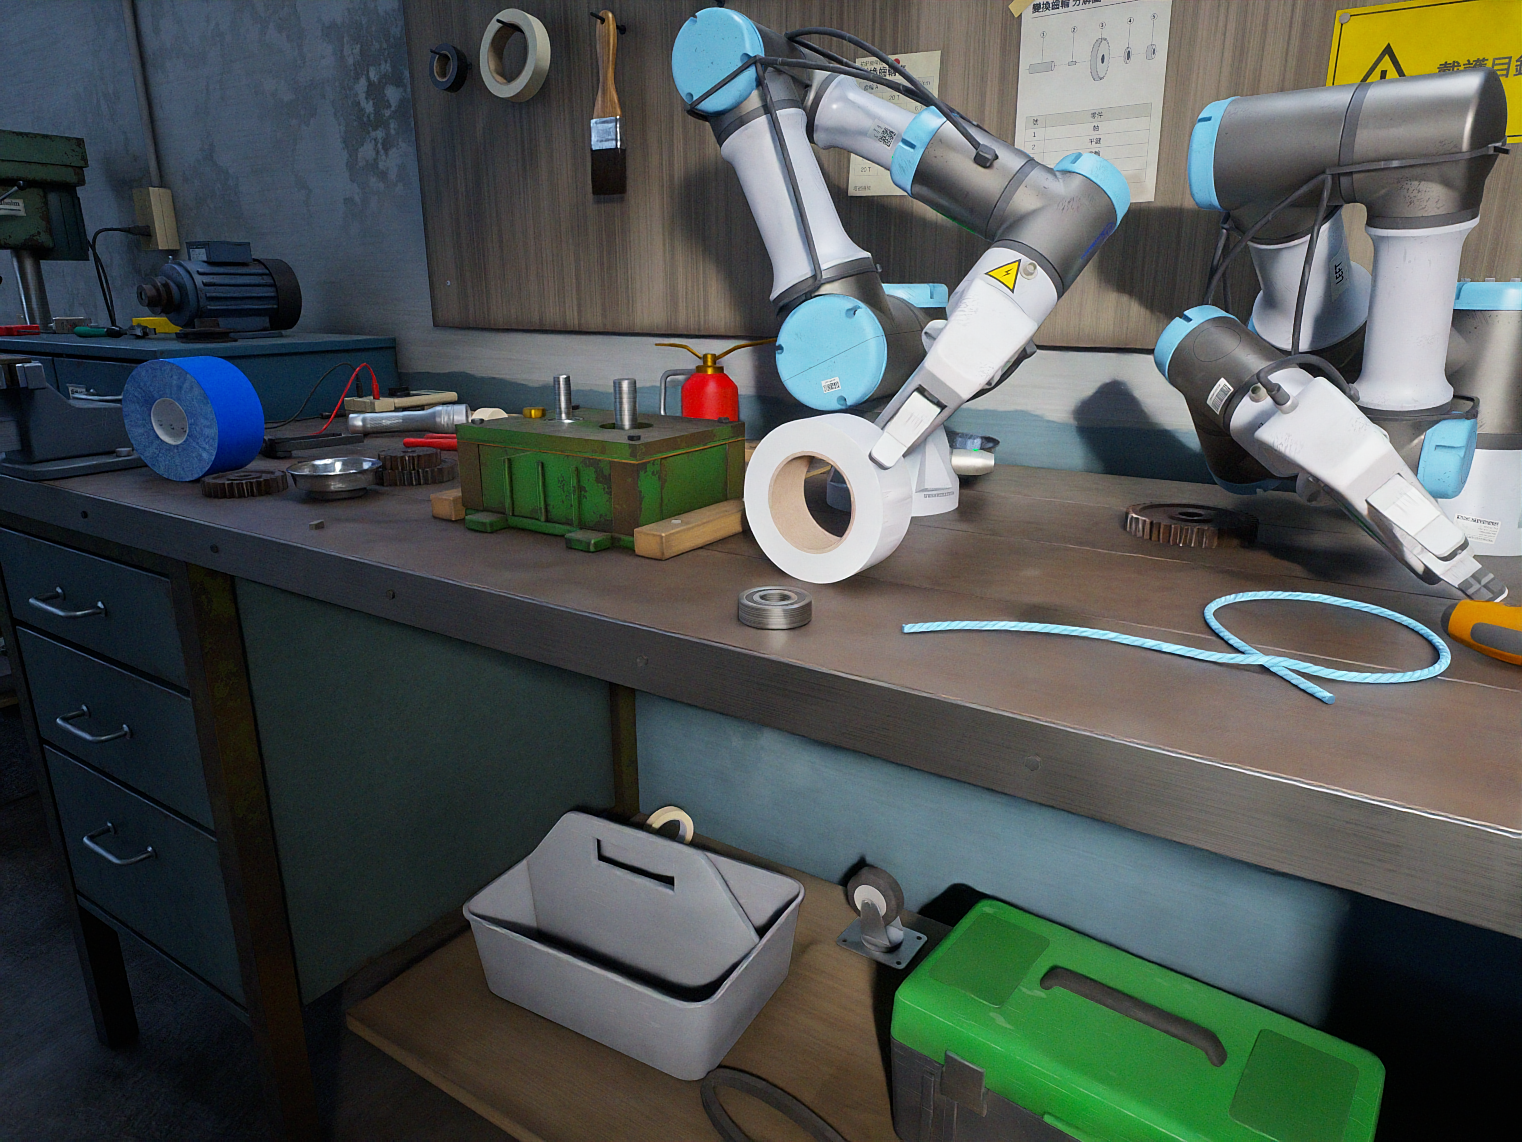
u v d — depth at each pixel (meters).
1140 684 0.515
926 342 0.692
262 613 1.021
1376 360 0.673
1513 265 0.840
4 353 1.676
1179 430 1.049
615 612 0.630
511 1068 1.080
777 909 1.239
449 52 1.390
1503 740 0.451
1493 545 0.755
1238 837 0.432
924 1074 0.937
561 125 1.370
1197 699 0.496
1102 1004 0.907
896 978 1.219
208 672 0.964
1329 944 1.090
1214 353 0.693
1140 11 0.947
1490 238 0.844
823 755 1.420
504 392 1.607
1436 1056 1.056
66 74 2.121
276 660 1.042
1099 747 0.458
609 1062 1.088
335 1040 1.421
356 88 1.629
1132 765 0.451
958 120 0.678
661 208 1.311
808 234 0.736
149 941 1.234
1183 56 0.937
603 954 1.236
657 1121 1.011
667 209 1.306
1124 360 1.063
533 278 1.468
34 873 1.827
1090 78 0.986
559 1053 1.101
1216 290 0.969
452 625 0.708
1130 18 0.954
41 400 1.082
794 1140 0.988
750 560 0.749
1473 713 0.479
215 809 1.022
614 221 1.359
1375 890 0.406
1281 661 0.524
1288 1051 0.864
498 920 1.226
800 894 1.193
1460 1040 1.039
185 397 1.025
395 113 1.592
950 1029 0.909
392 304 1.709
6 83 2.276
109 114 2.065
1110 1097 0.822
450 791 1.277
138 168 2.053
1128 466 1.087
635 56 1.277
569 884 1.235
